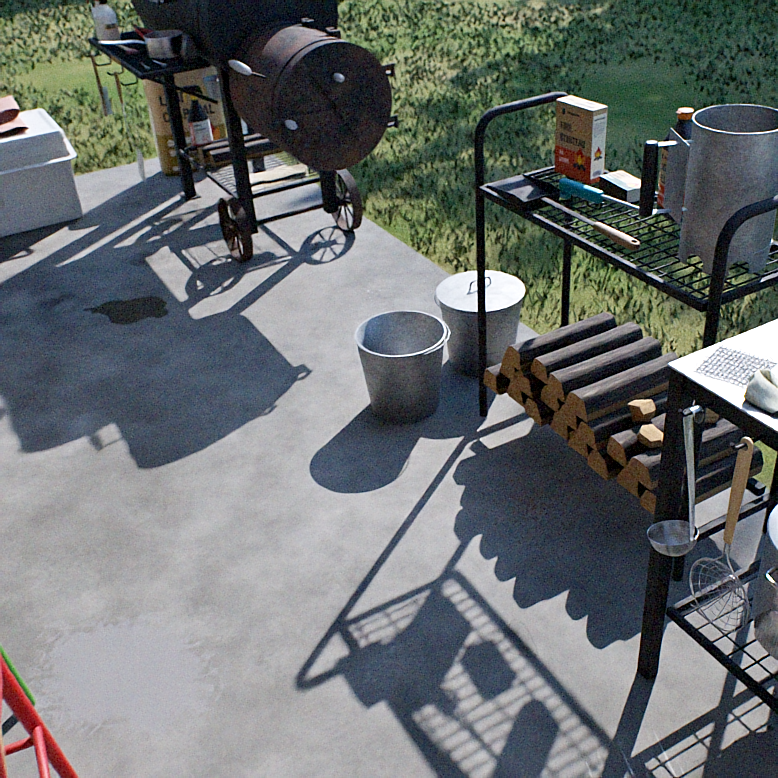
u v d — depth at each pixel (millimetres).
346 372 3128
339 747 1918
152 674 2109
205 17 3350
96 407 3049
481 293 2632
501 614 2190
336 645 2144
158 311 3586
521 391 2607
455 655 2097
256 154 4225
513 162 4673
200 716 2005
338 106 3208
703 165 1861
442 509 2515
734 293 1887
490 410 2888
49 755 1768
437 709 1980
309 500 2583
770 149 1803
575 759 1859
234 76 3405
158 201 4554
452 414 2883
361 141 3326
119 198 4622
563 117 2407
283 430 2871
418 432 2816
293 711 2000
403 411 2827
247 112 3401
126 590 2337
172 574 2374
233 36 3400
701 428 1997
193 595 2308
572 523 2435
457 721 1952
